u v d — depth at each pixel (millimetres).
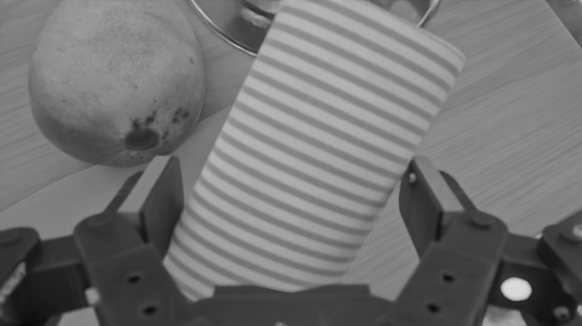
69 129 272
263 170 120
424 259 83
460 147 384
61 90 263
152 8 288
